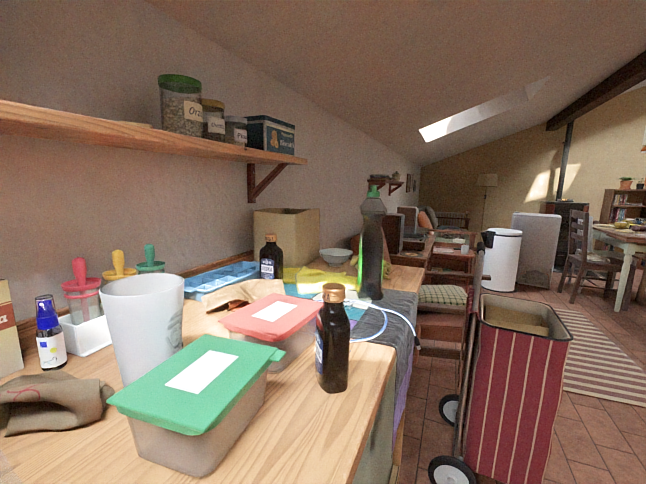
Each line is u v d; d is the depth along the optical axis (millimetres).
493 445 1078
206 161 838
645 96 4498
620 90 2905
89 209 578
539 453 1015
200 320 612
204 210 848
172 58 710
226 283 735
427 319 1701
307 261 1044
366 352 509
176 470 292
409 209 3191
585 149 4869
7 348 422
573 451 1373
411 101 1832
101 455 306
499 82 2015
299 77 1145
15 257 484
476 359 1090
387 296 768
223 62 861
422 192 5918
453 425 1498
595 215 4962
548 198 5166
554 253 3519
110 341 516
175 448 317
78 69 539
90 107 563
